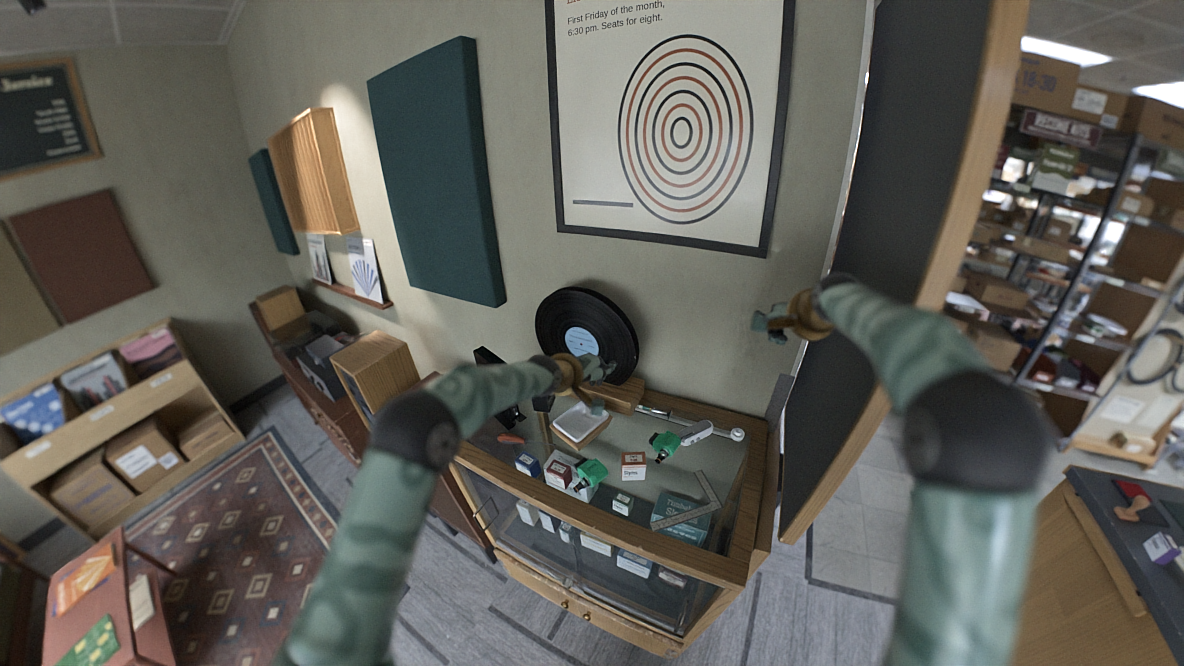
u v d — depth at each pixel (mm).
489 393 282
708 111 534
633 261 761
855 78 404
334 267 1626
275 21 958
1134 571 247
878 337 182
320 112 983
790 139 500
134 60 881
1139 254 921
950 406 111
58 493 672
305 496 1409
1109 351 1097
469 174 791
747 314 691
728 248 630
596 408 433
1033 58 796
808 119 470
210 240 1592
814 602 1021
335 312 1948
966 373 117
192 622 725
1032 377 1333
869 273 405
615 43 539
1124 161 696
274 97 1220
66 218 783
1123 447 1051
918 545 112
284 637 810
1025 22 123
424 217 951
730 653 909
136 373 1171
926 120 254
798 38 414
